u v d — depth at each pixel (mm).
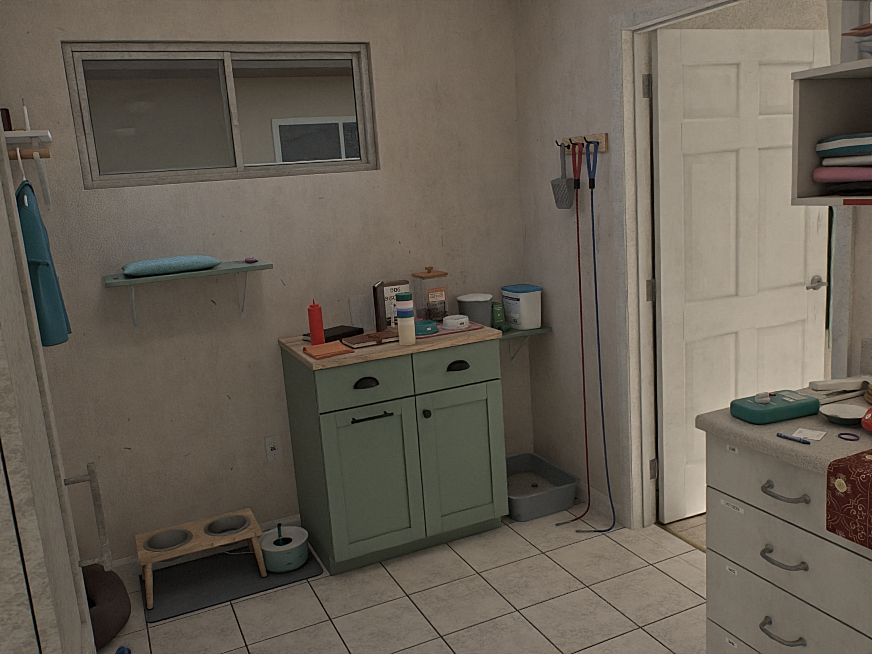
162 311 3042
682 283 3068
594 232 3165
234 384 3207
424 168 3425
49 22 2734
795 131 1854
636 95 2886
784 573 1718
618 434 3219
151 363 3054
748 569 1819
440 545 3208
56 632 749
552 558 3034
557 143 3185
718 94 2999
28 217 2402
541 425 3796
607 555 3026
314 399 2842
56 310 2535
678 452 3196
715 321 3167
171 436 3129
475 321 3435
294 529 3217
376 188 3344
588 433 3424
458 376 3039
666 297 3048
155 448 3109
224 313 3146
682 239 3036
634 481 3182
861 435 1665
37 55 2733
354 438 2897
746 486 1785
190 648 2611
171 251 3023
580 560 3003
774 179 3178
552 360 3612
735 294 3200
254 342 3216
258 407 3265
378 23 3239
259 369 3242
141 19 2857
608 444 3296
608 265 3112
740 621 1869
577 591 2786
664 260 3016
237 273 3140
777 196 3198
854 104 1914
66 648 789
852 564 1550
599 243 3145
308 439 3032
